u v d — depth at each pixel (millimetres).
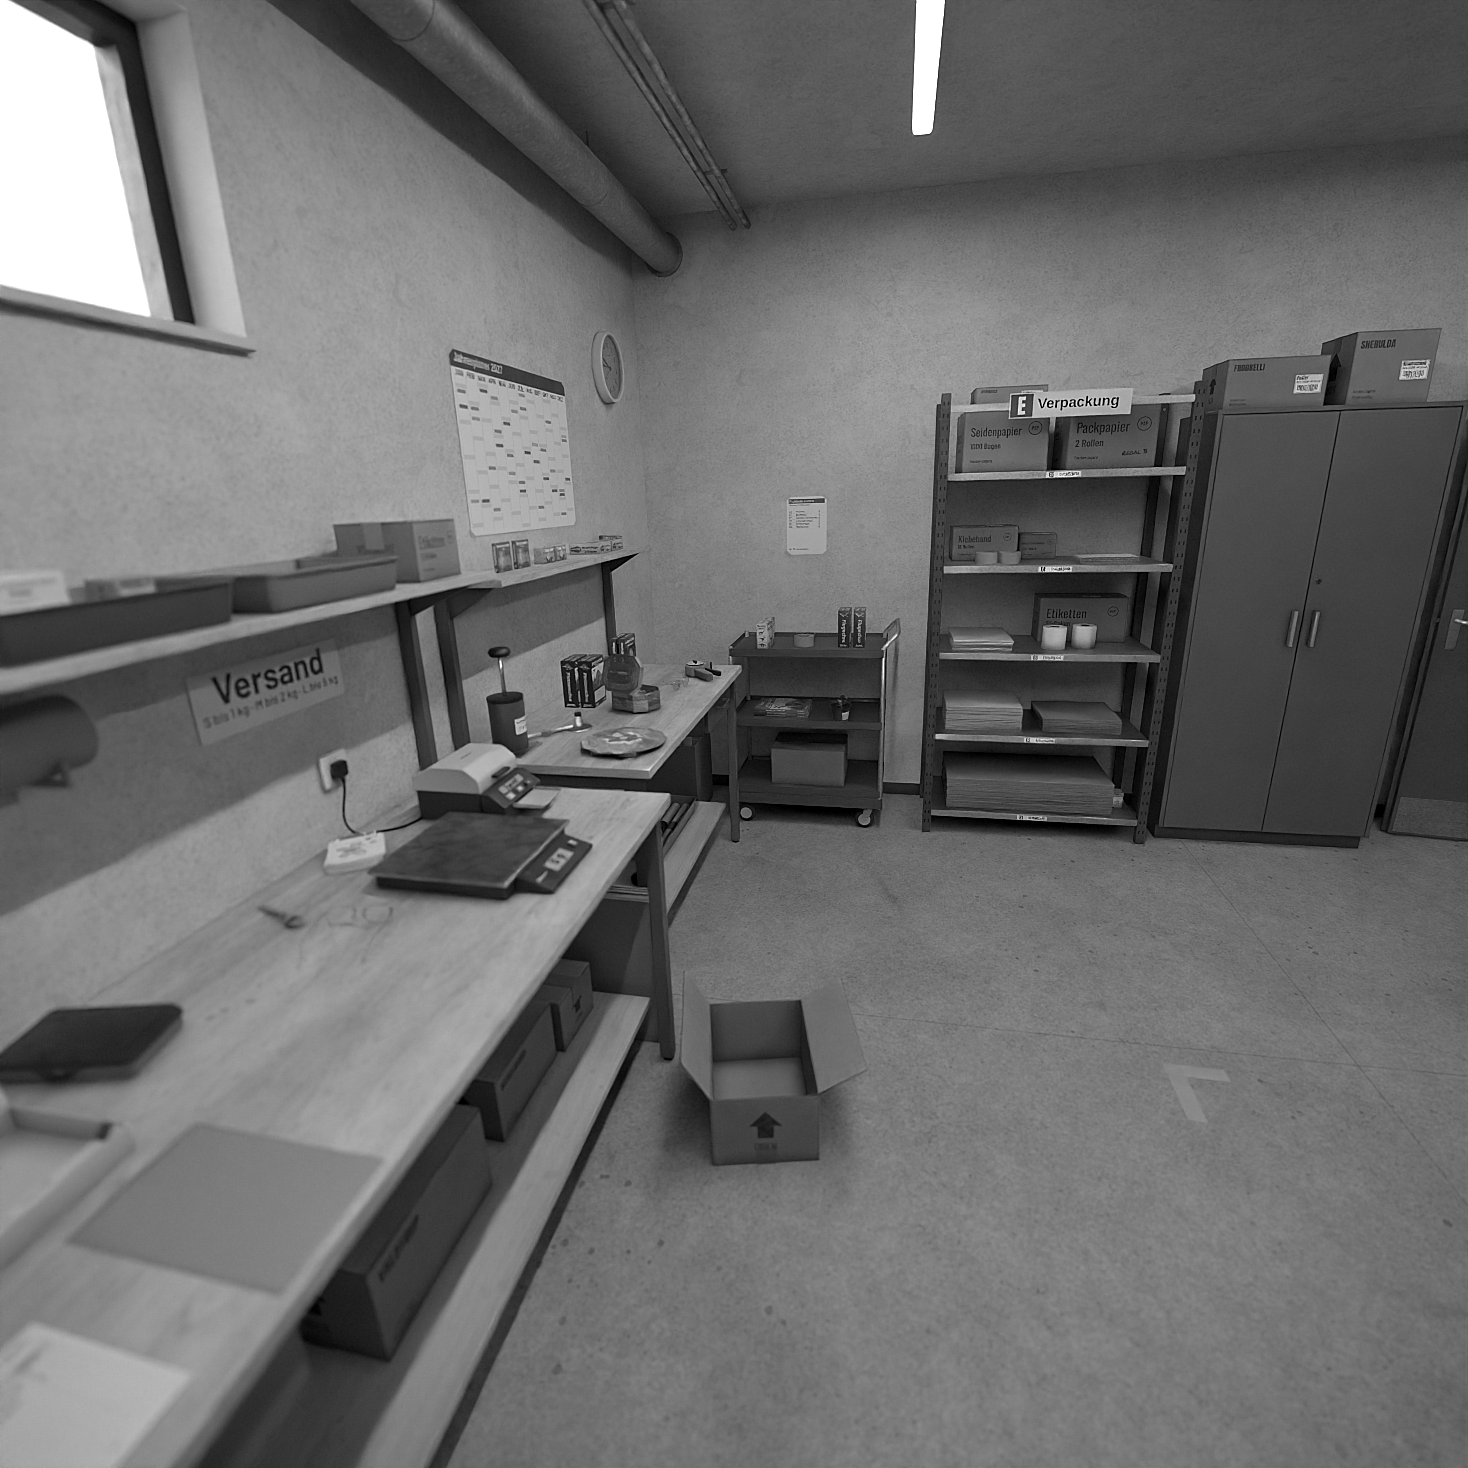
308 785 1769
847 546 3940
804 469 3870
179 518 1423
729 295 3699
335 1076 1087
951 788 3727
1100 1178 1867
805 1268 1676
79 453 1239
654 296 3772
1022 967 2707
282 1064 1113
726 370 3806
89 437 1254
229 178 1496
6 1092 1068
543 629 2941
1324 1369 1435
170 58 1417
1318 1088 2113
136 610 1062
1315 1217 1740
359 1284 1274
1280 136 2948
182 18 1390
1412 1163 1865
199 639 1144
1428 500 2973
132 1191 906
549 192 2858
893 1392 1433
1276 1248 1673
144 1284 794
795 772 3917
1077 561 3424
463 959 1360
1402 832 3572
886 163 3134
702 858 3604
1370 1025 2348
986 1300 1594
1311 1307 1547
